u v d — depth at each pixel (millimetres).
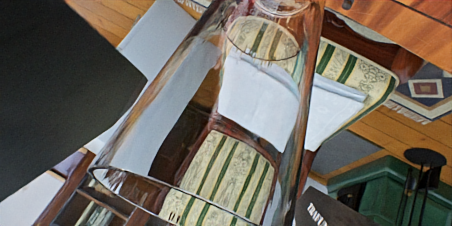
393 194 1649
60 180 2160
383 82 672
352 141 1770
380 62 689
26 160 52
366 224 77
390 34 449
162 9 1435
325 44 691
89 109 62
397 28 435
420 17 405
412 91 1214
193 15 1499
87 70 50
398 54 699
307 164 1020
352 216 82
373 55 693
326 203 93
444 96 1158
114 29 2032
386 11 421
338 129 865
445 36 411
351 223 81
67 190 1940
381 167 1708
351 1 407
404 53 689
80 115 60
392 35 449
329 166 2220
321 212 92
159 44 1402
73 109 55
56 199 1912
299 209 104
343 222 84
